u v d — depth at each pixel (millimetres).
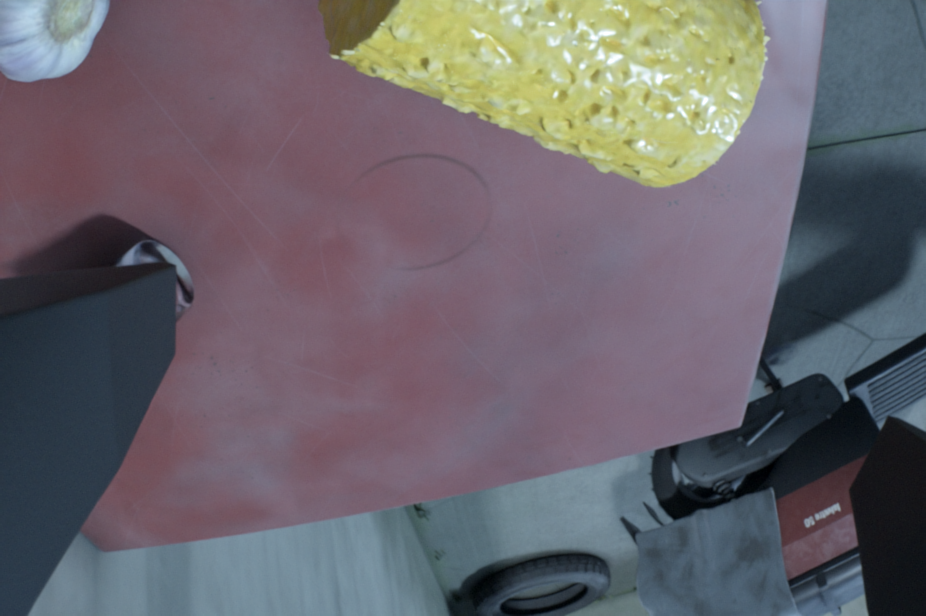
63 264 360
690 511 2398
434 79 231
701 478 2341
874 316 2466
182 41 290
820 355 2574
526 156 363
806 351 2536
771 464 2336
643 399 531
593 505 3076
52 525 59
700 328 483
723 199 403
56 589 496
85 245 354
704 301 464
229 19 287
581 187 382
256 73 307
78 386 60
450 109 337
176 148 326
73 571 531
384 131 340
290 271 391
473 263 409
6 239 341
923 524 64
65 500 61
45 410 55
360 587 1656
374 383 469
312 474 533
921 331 2609
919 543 64
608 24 224
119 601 592
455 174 364
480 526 3042
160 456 492
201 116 317
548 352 474
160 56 292
